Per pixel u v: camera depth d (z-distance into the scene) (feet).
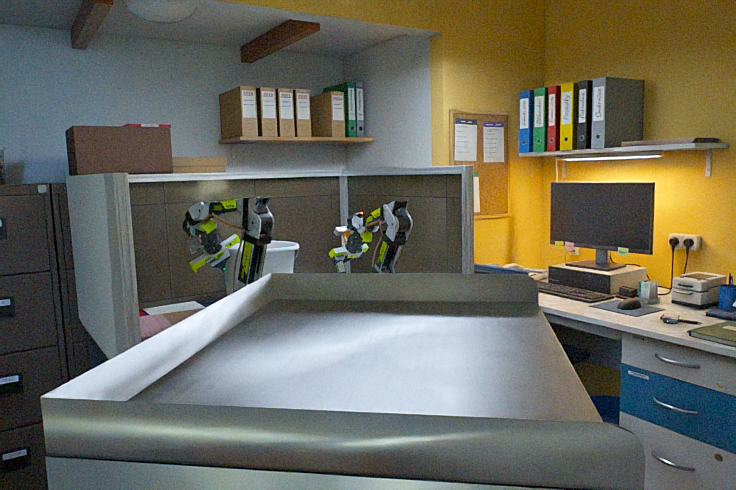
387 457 1.380
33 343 7.284
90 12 7.142
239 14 8.413
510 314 2.894
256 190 8.549
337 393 1.919
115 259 4.914
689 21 8.166
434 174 7.552
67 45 9.030
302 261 9.101
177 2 7.153
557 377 2.012
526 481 1.331
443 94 9.187
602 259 9.085
